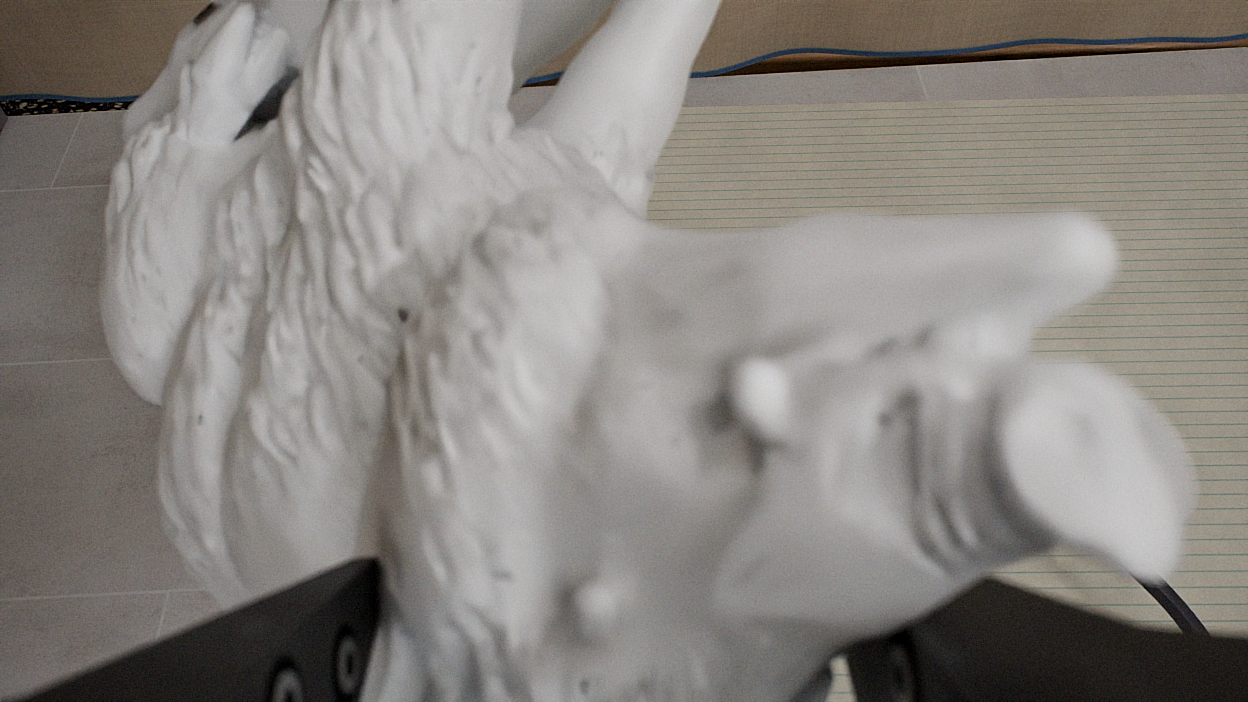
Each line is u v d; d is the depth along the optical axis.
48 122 0.573
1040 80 0.561
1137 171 0.515
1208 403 0.431
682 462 0.088
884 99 0.557
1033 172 0.518
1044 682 0.068
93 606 0.396
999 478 0.069
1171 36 0.573
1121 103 0.546
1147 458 0.065
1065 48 0.661
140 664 0.086
